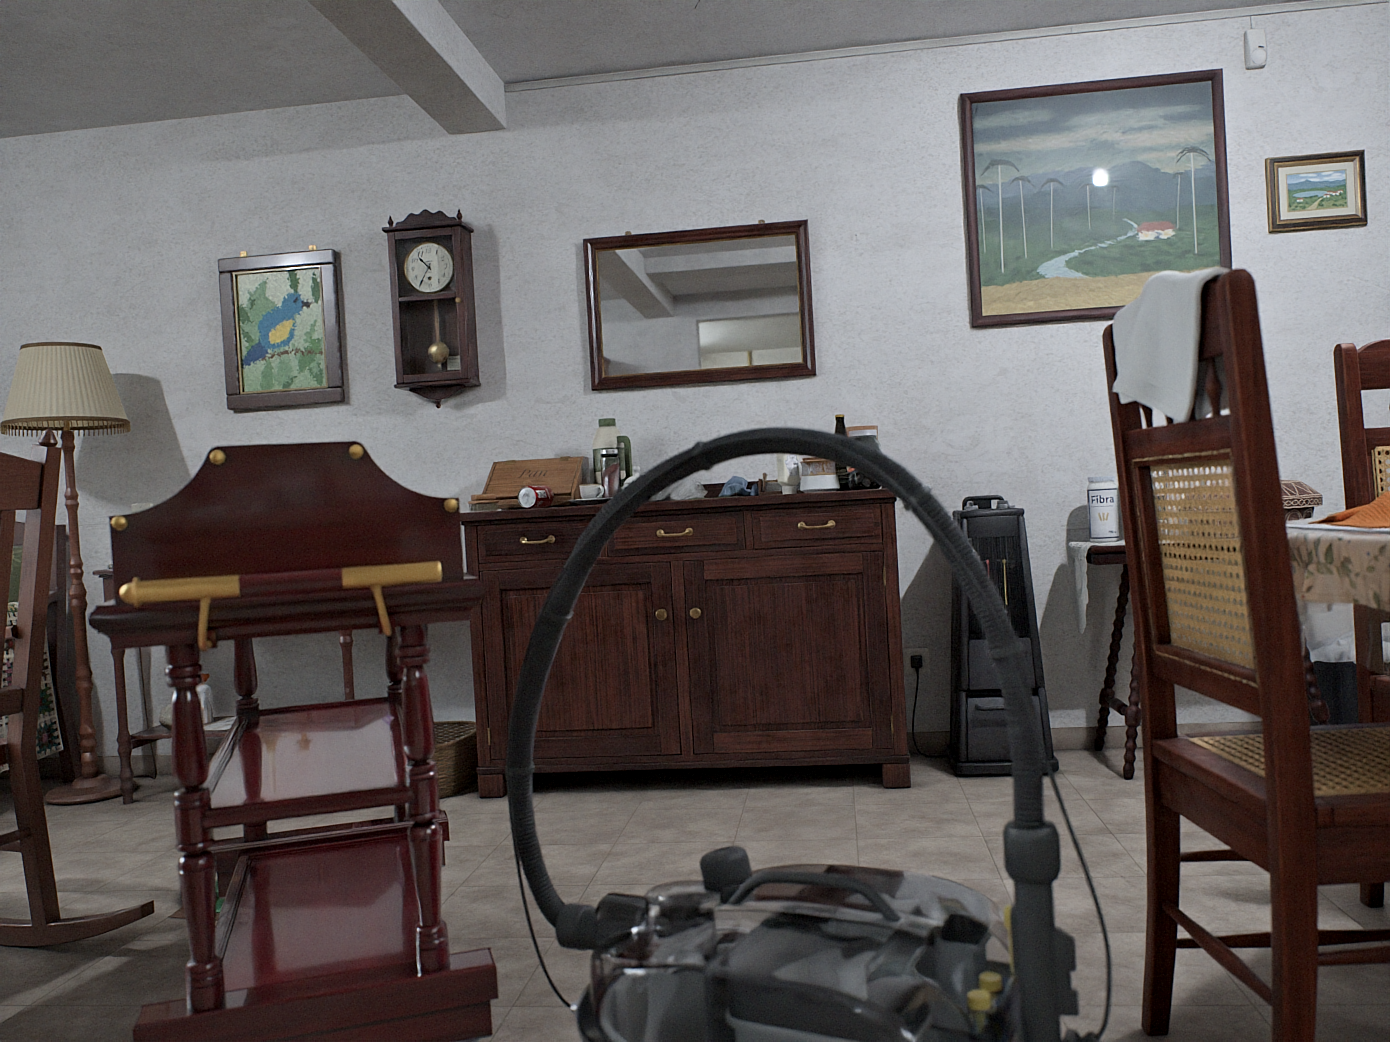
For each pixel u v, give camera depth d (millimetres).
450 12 3174
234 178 3851
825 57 3583
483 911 2399
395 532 1513
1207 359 1389
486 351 3759
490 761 3352
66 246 3934
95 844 3087
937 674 3606
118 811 3442
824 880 1259
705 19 3316
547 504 3391
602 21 3290
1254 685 1358
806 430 1244
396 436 3805
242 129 3843
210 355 3879
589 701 3309
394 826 2269
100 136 3907
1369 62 3398
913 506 1174
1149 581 1654
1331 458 3442
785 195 3624
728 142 3641
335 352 3790
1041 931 1135
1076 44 3501
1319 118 3420
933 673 3608
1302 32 3419
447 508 1521
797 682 3233
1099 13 3427
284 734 1984
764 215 3634
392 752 1779
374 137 3786
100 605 1385
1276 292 3449
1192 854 1698
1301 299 3440
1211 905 2200
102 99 3657
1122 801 2948
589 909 1422
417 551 1522
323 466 1486
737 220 3645
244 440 3872
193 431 3894
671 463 1306
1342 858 1307
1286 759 1300
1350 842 1306
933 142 3562
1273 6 3414
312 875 2042
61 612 3865
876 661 3201
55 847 3078
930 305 3577
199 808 1438
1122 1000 1821
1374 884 2132
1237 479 1319
